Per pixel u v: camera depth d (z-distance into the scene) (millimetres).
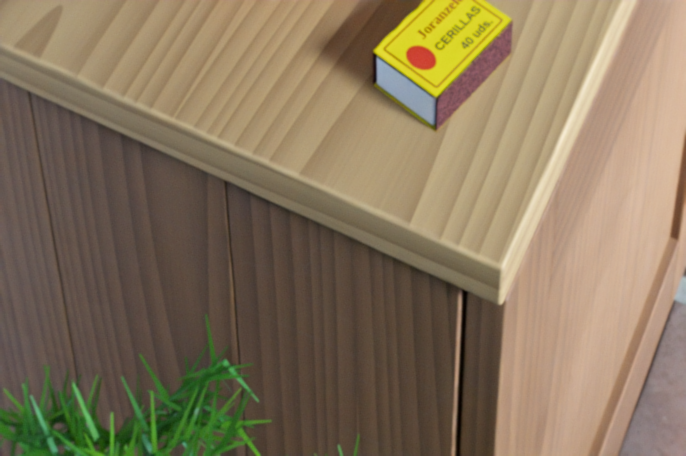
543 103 639
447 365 640
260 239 657
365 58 658
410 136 629
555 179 633
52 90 668
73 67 659
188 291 704
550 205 636
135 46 666
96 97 655
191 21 674
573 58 655
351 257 634
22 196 730
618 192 828
